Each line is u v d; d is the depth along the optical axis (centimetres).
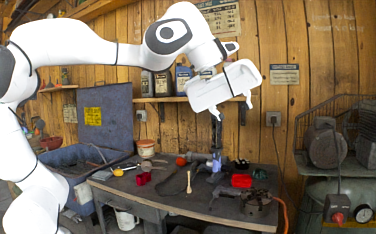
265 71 103.0
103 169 114.9
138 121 148.6
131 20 138.0
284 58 97.1
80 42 35.2
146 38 39.0
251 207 59.8
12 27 220.6
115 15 144.5
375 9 68.3
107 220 131.2
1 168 30.2
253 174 93.6
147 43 39.2
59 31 31.8
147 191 83.3
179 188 85.7
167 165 114.8
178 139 135.1
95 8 136.1
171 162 119.7
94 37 39.8
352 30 77.3
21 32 29.5
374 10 68.7
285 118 101.9
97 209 98.5
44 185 39.0
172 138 137.0
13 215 26.9
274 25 96.2
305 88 94.7
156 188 84.6
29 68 34.0
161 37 38.4
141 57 48.7
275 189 77.5
